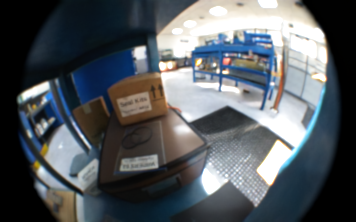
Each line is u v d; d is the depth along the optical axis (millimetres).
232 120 981
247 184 379
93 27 124
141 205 208
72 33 73
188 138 234
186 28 5046
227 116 1058
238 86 2141
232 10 1954
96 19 98
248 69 995
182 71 5156
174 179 206
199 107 1328
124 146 202
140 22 236
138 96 252
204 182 287
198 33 6299
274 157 443
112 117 360
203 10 2455
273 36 2148
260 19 1717
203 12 2644
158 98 281
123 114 256
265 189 287
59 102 256
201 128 933
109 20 139
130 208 188
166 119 316
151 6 147
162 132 261
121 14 139
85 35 134
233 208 88
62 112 286
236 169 502
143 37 404
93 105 353
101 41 259
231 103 1355
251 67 966
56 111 977
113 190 126
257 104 1255
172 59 7373
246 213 68
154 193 211
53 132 871
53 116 913
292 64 1859
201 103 1431
